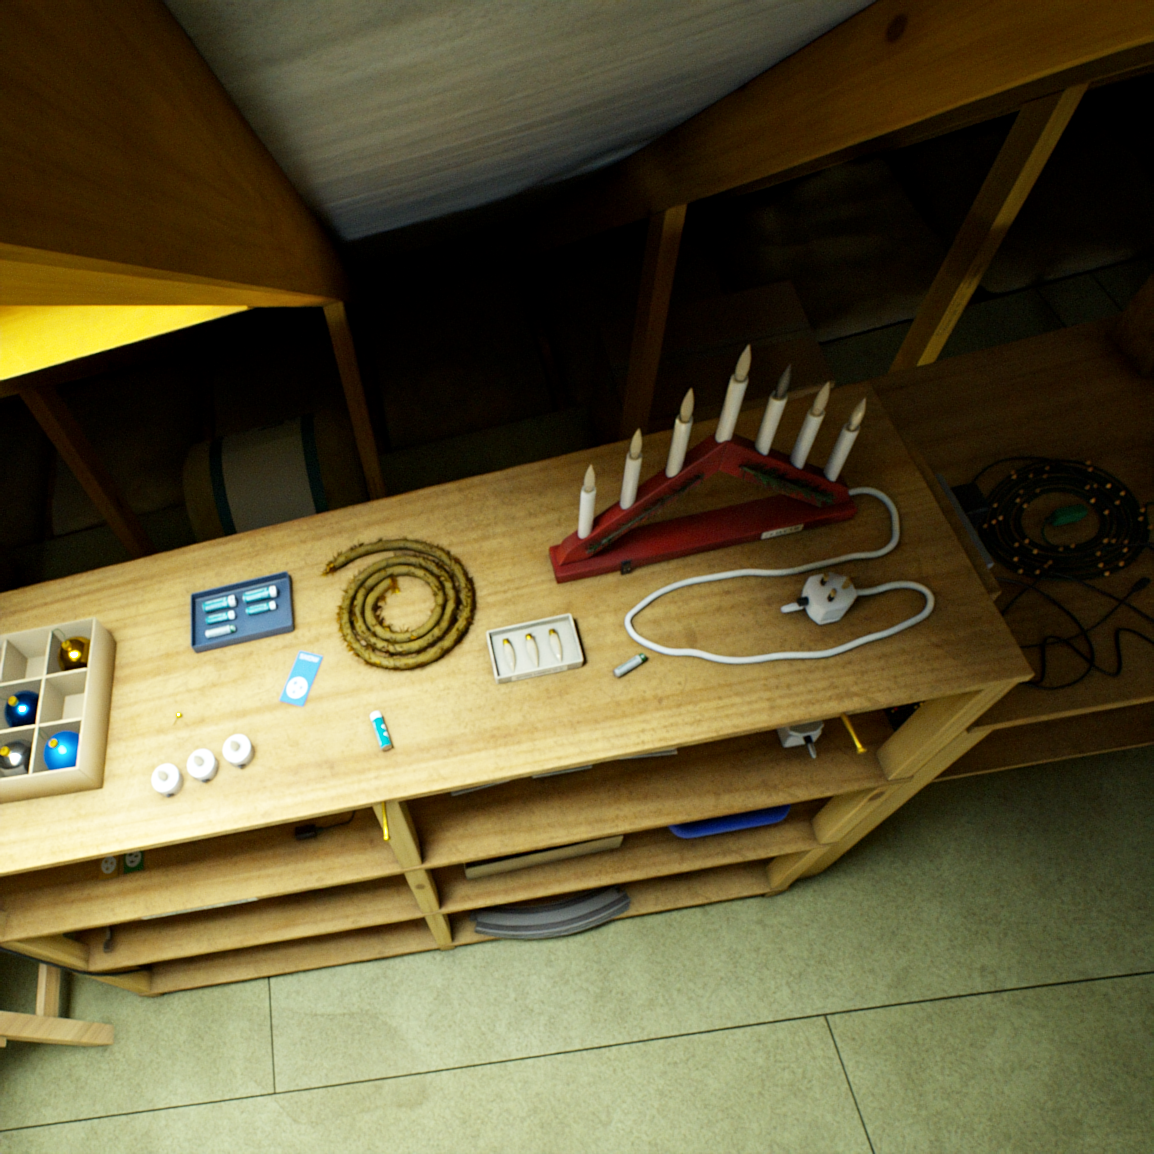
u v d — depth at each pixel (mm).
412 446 2398
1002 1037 1459
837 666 872
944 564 895
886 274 2187
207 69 375
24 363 597
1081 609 1011
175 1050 1773
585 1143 1528
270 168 575
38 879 1296
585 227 1713
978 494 993
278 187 608
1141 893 1509
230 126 416
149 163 240
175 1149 1684
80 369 1611
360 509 1113
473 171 992
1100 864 1543
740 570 940
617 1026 1603
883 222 2267
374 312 2629
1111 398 1127
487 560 1031
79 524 2533
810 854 1377
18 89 153
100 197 189
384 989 1733
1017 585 1041
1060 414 1133
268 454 1998
